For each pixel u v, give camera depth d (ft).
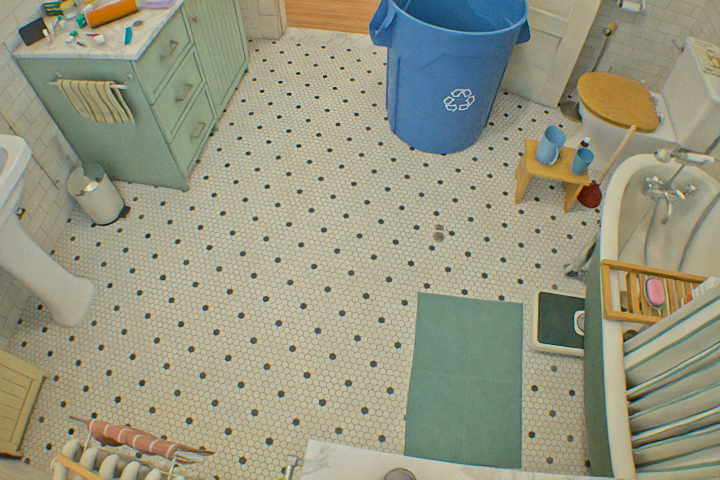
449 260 6.749
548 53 7.572
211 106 7.290
